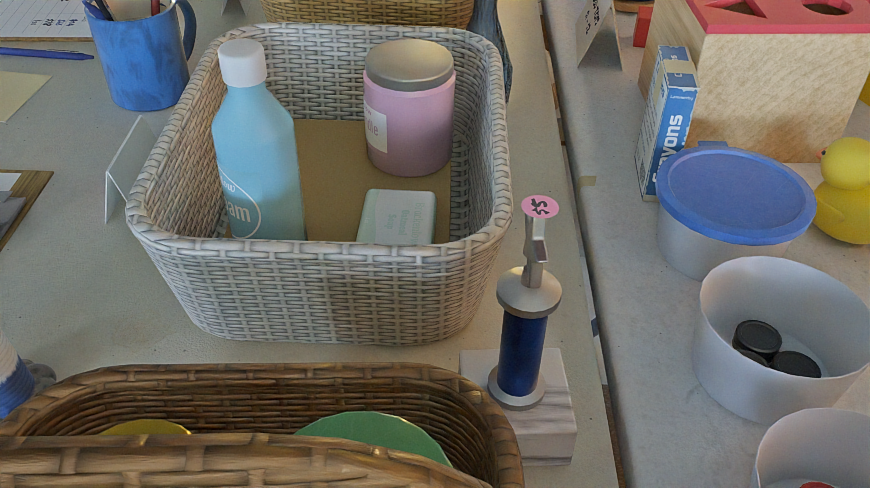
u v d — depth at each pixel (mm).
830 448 466
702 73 677
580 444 500
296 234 564
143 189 521
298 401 416
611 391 559
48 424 397
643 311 591
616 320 583
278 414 420
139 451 193
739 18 657
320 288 506
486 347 561
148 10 798
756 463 422
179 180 579
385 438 338
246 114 497
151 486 193
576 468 487
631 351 560
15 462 192
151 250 494
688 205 590
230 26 938
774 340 548
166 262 497
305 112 753
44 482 192
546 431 464
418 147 643
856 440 458
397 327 537
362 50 719
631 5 975
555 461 484
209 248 478
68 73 845
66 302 588
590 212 682
